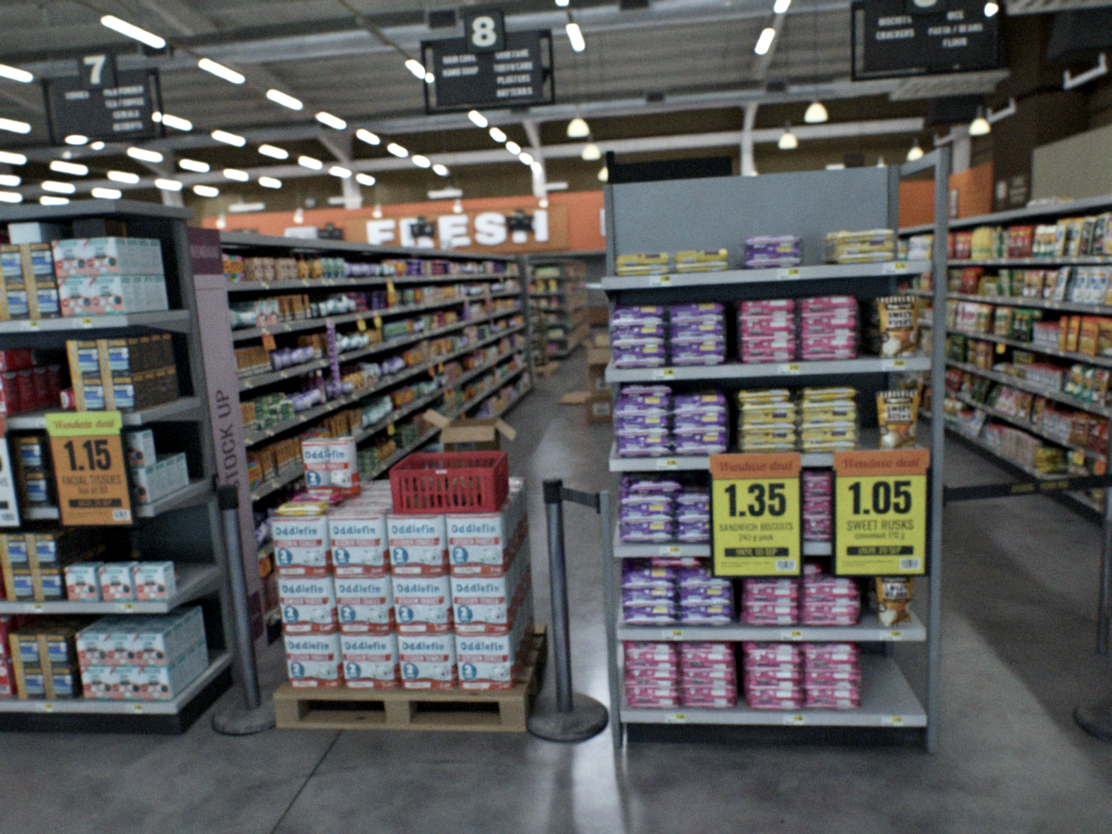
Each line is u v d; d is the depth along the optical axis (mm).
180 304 3447
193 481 3495
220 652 3659
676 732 3022
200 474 3565
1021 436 6121
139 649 3217
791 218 3079
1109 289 4964
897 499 2734
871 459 2722
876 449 2815
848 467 2736
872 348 2830
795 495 2772
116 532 3661
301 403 4549
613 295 3184
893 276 3049
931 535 2767
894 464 2716
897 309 2709
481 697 3164
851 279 3109
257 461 4093
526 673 3321
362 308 5737
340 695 3235
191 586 3351
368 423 5538
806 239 3085
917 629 2853
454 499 3213
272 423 4227
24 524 3149
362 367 5593
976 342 7203
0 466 3116
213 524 3551
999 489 2775
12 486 3124
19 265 3037
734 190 3087
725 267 2751
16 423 3129
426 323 7189
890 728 2921
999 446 6543
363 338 5567
